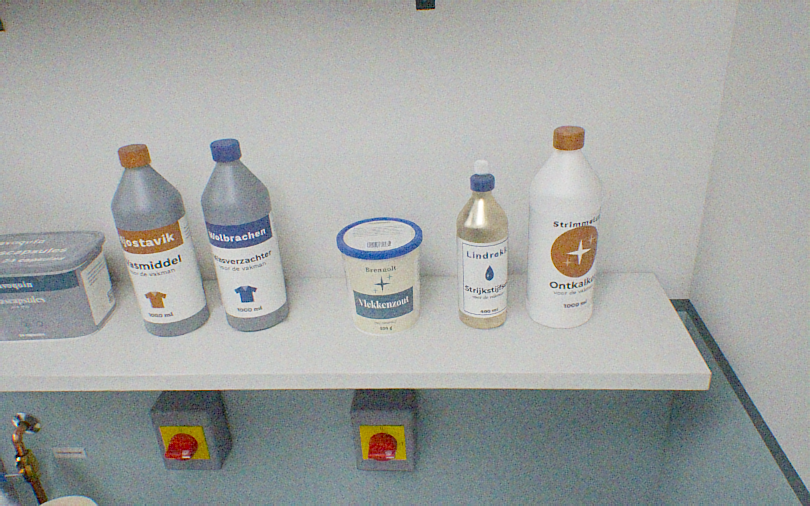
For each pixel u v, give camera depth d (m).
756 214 0.742
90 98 0.895
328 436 1.150
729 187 0.814
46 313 0.859
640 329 0.823
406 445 1.056
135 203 0.788
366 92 0.862
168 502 1.257
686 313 0.979
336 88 0.862
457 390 1.082
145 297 0.846
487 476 1.166
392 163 0.905
